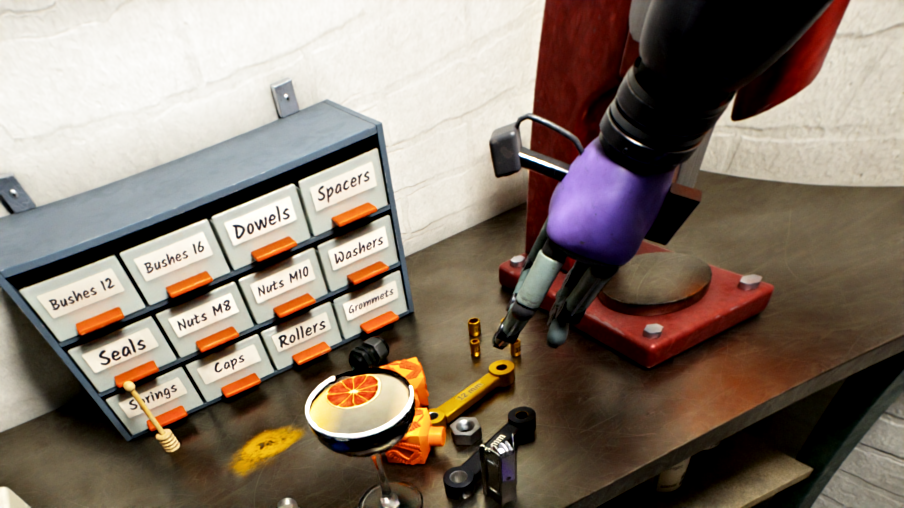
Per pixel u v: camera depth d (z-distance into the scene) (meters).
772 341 0.641
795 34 0.323
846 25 0.798
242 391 0.789
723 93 0.344
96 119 0.674
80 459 0.761
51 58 0.641
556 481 0.575
